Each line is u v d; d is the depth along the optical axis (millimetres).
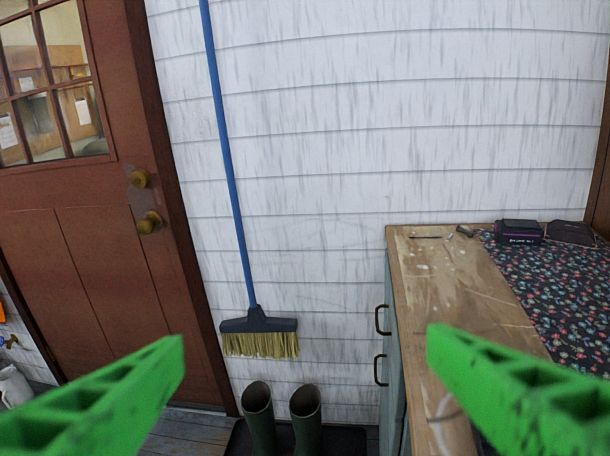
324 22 777
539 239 743
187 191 1021
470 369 69
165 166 981
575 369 433
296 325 1093
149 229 1031
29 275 1304
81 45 2681
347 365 1214
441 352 85
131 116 951
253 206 1008
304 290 1104
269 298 1139
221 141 873
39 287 1318
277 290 1120
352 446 1256
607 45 676
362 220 974
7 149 2041
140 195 1055
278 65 835
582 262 670
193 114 920
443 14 727
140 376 68
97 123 2922
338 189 947
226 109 901
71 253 1208
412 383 466
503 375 59
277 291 1122
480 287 646
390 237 874
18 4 2014
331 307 1116
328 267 1055
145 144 981
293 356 1134
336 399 1301
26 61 2134
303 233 1020
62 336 1427
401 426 630
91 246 1172
